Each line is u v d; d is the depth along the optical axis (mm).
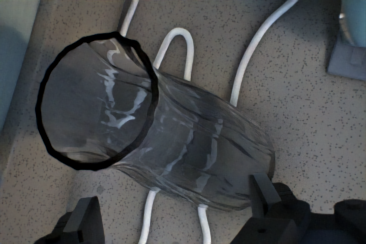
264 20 453
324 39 429
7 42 414
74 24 453
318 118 418
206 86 461
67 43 449
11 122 420
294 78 432
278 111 432
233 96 443
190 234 439
